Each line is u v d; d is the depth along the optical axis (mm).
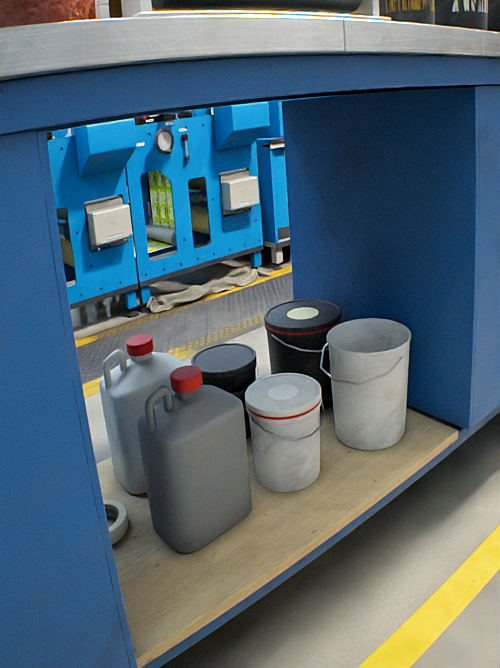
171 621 868
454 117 1116
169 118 2901
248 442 1338
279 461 1128
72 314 3061
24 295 594
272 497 1139
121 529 1062
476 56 1012
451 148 1139
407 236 1289
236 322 2653
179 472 964
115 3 785
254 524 1068
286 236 3425
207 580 945
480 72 1038
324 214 1502
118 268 2799
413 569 1166
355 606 1097
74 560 684
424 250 1258
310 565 1219
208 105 1351
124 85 609
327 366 1407
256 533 1044
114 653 744
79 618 700
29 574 647
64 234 2681
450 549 1202
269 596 1149
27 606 651
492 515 1279
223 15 642
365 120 1314
